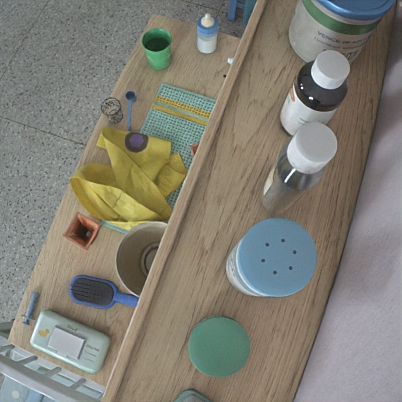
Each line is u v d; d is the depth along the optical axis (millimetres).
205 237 427
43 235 1809
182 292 414
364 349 280
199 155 433
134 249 880
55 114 1950
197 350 350
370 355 266
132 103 999
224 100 449
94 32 2065
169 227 415
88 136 1922
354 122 459
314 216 433
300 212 434
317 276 418
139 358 397
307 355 399
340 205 436
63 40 2055
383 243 321
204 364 348
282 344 401
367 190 413
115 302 882
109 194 913
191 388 391
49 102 1966
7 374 829
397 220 308
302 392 373
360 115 461
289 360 397
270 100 464
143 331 404
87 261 908
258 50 481
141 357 398
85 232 913
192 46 1039
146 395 388
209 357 349
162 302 411
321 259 422
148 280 403
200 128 981
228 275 393
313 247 285
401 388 206
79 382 960
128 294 880
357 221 412
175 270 419
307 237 287
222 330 355
